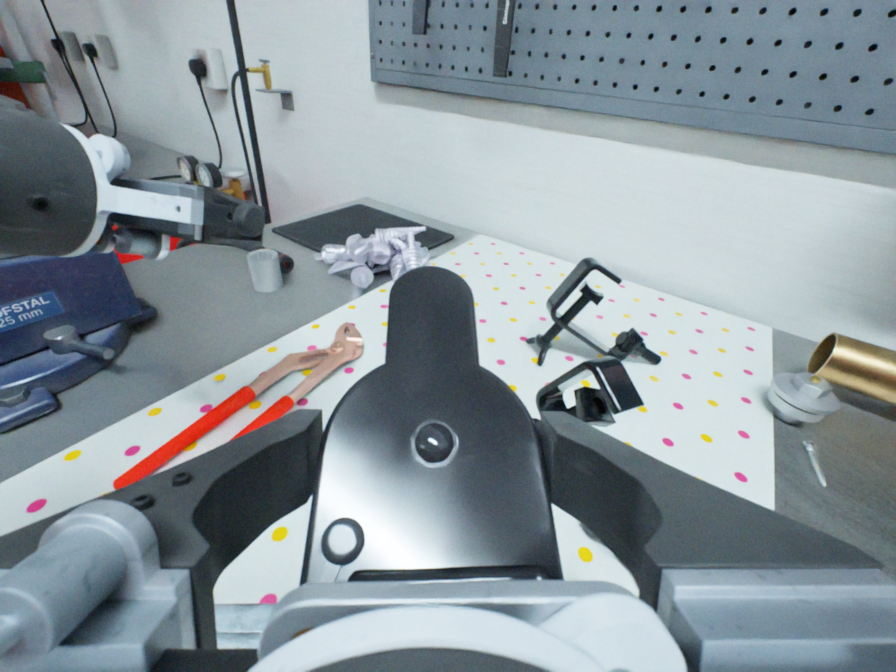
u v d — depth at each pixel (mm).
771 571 69
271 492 116
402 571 116
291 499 122
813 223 464
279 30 806
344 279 548
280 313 467
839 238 456
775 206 477
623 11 462
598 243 620
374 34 662
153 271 526
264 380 351
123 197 157
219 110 1046
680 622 63
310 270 562
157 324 432
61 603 52
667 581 68
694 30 435
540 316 500
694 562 70
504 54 513
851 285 468
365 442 135
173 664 58
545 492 131
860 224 441
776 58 408
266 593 227
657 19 448
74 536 59
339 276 554
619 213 583
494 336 456
